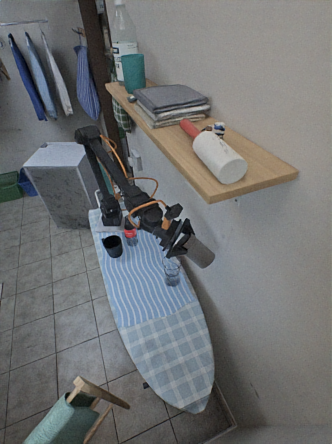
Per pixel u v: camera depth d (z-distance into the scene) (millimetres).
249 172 375
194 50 547
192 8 506
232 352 938
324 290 402
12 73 2347
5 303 1879
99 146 857
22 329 1718
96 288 1937
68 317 1766
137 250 1142
